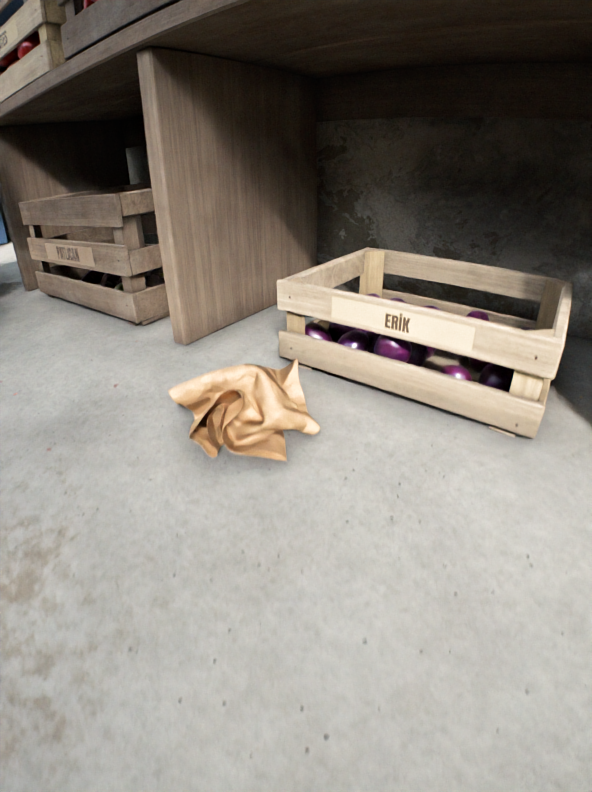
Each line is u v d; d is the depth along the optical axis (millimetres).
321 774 175
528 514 319
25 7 565
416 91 605
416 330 425
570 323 638
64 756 178
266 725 198
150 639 243
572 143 524
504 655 221
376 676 219
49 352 653
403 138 685
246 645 241
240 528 327
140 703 207
